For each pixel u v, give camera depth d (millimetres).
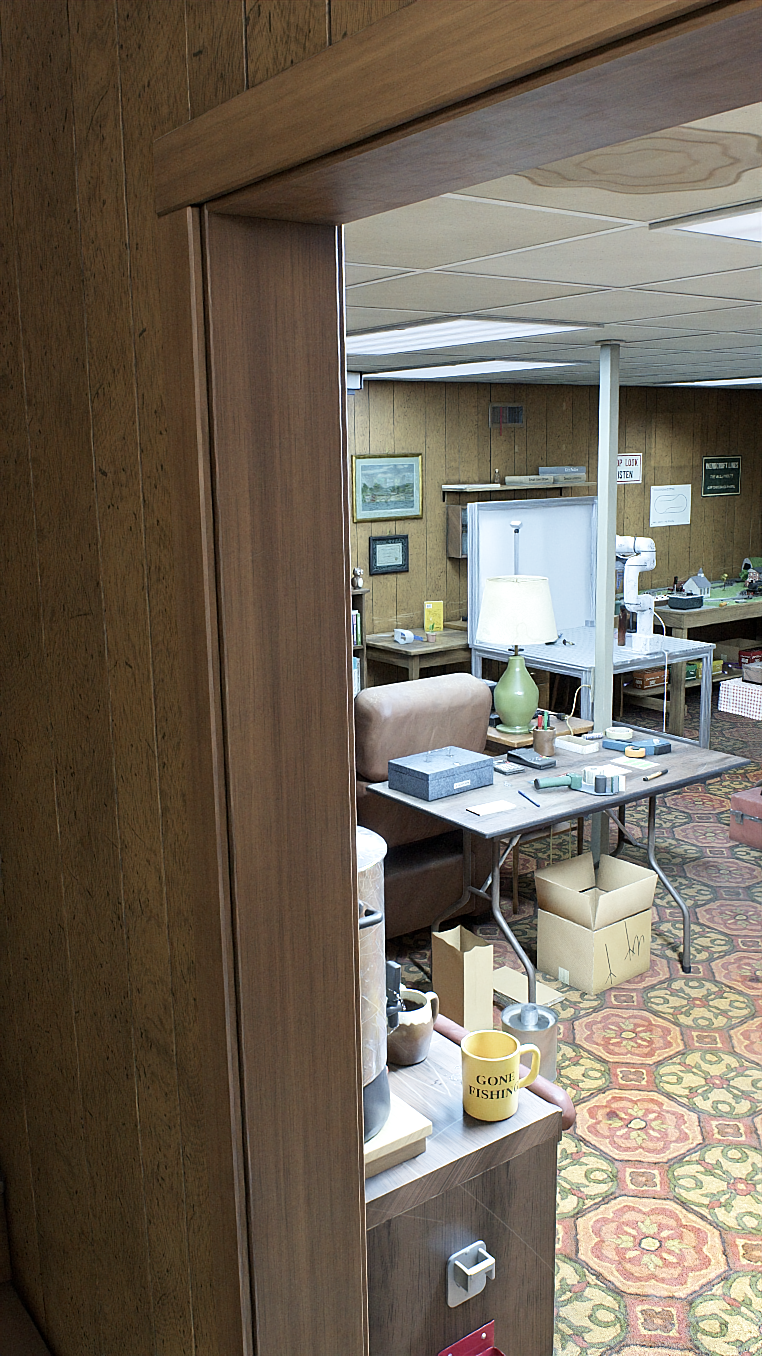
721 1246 2595
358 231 1974
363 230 1966
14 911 1449
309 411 891
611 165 1530
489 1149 1498
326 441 905
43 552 1185
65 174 1014
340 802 967
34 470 1176
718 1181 2828
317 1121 1005
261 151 726
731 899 4579
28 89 1060
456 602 7006
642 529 7894
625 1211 2726
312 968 976
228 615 877
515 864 4446
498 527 6150
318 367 890
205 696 893
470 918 4413
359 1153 1049
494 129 614
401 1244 1429
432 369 5494
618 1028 3589
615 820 3996
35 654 1248
